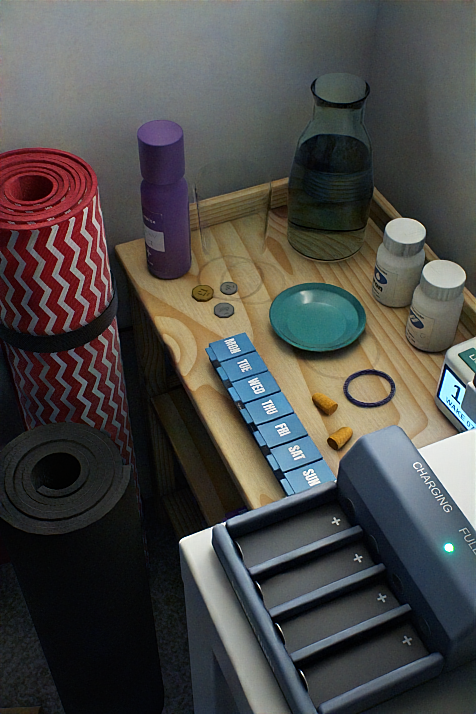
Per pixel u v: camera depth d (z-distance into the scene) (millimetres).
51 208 736
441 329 798
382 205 926
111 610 822
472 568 329
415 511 345
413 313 804
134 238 955
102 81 812
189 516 1201
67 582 762
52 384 855
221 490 974
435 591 331
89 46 784
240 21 828
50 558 732
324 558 370
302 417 770
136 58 810
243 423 765
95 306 810
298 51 878
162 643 1157
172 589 1209
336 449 743
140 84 830
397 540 348
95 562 753
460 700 339
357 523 377
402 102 891
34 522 715
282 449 717
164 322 848
